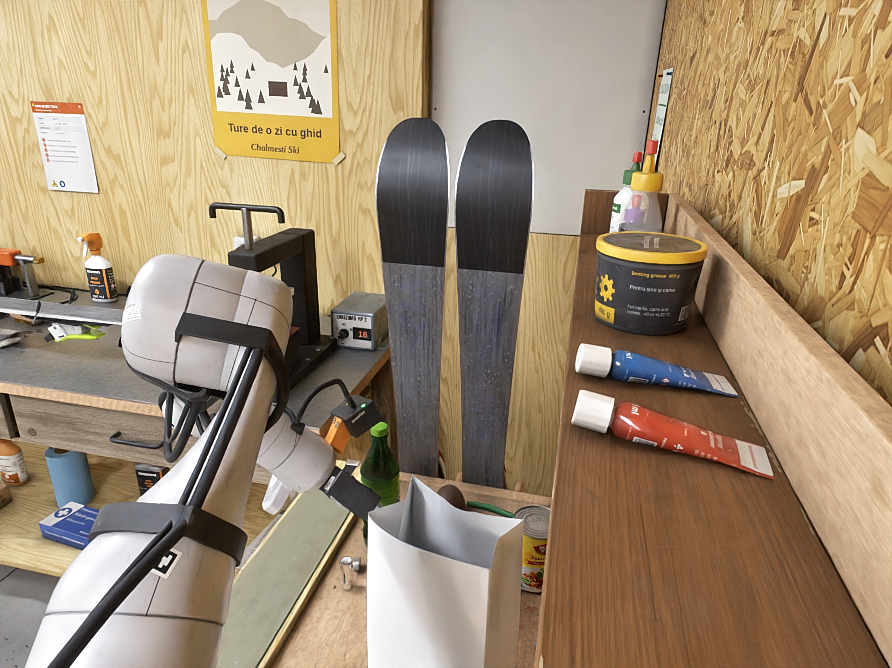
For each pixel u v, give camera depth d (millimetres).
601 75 1658
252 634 793
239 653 766
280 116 1843
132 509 321
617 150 1714
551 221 1831
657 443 325
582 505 282
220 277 404
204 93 1881
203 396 427
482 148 889
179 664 297
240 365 370
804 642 213
